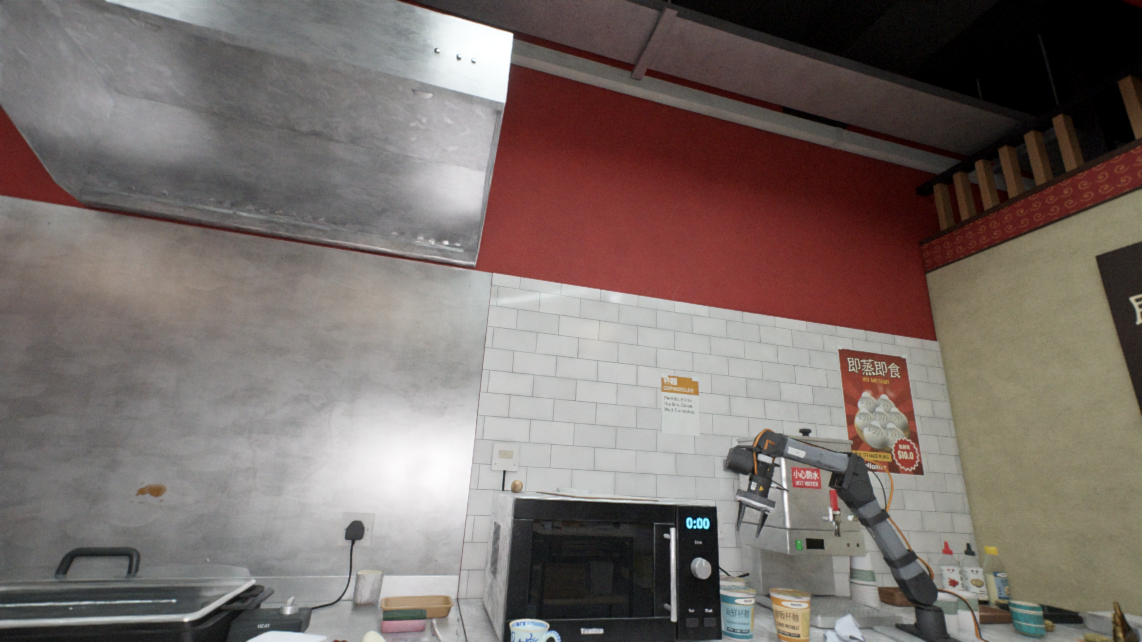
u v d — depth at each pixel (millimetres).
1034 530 1795
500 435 1573
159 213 1449
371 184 1641
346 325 1536
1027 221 1940
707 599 1129
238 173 1532
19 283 1339
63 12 1242
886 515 1312
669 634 1085
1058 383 1780
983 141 2168
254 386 1423
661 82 2120
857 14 1962
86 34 1301
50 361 1311
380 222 1615
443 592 1408
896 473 1957
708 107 2164
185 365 1390
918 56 2003
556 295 1759
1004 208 2026
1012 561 1848
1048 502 1766
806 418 1912
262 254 1525
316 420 1443
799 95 1960
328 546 1368
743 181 2166
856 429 1961
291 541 1348
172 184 1472
